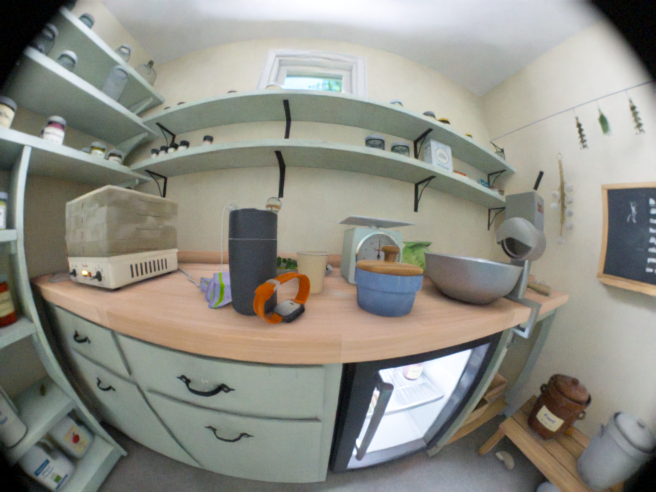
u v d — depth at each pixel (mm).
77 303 126
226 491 270
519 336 622
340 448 333
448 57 446
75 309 126
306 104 506
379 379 256
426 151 652
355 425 310
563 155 278
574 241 324
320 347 196
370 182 720
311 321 242
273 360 193
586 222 248
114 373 190
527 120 400
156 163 417
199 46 357
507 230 305
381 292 258
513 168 601
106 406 193
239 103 451
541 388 306
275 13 283
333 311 283
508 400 528
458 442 487
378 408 228
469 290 295
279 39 462
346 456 351
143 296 233
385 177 723
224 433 239
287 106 510
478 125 706
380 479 395
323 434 279
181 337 172
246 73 511
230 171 633
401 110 491
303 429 252
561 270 404
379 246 457
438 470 374
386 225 527
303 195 699
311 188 697
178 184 600
